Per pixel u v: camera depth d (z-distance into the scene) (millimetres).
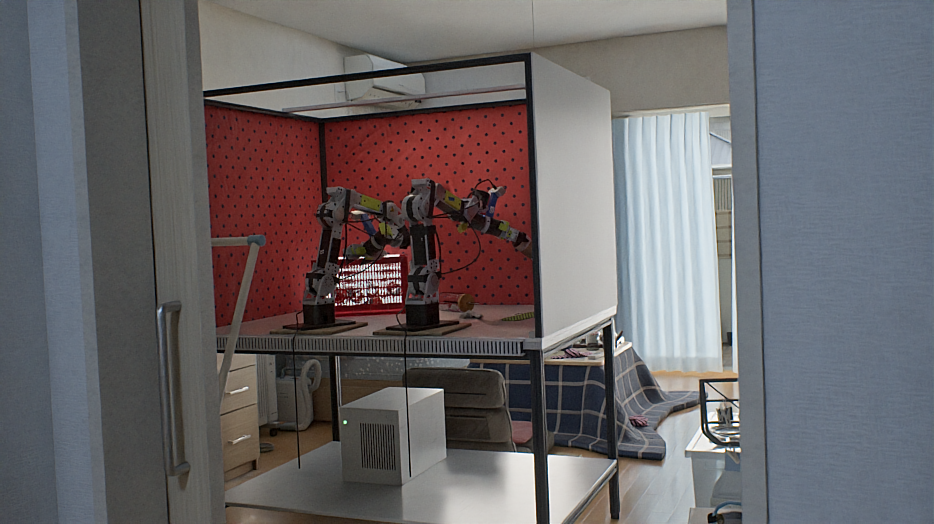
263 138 3403
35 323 1234
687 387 5775
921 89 810
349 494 3028
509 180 3472
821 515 863
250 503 2975
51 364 1251
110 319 1229
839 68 836
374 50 6381
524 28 5854
